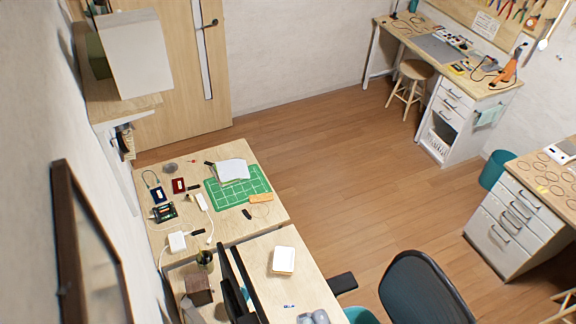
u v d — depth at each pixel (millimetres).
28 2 689
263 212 1795
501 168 2681
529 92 2581
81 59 1178
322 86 3588
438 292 1333
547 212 1922
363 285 2338
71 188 477
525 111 2650
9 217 318
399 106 3547
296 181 2894
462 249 2526
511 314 2233
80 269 400
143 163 2979
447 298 1298
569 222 1813
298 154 3088
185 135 3133
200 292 1417
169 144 3129
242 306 1041
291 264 1591
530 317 2223
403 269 1464
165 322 1274
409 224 2652
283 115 3415
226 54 2766
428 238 2579
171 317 1567
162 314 1263
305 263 1643
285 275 1603
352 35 3307
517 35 2507
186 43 2571
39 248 363
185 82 2781
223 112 3137
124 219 1083
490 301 2285
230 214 1783
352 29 3260
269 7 2778
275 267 1585
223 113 3144
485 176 2832
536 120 2594
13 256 302
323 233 2586
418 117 3445
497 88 2526
